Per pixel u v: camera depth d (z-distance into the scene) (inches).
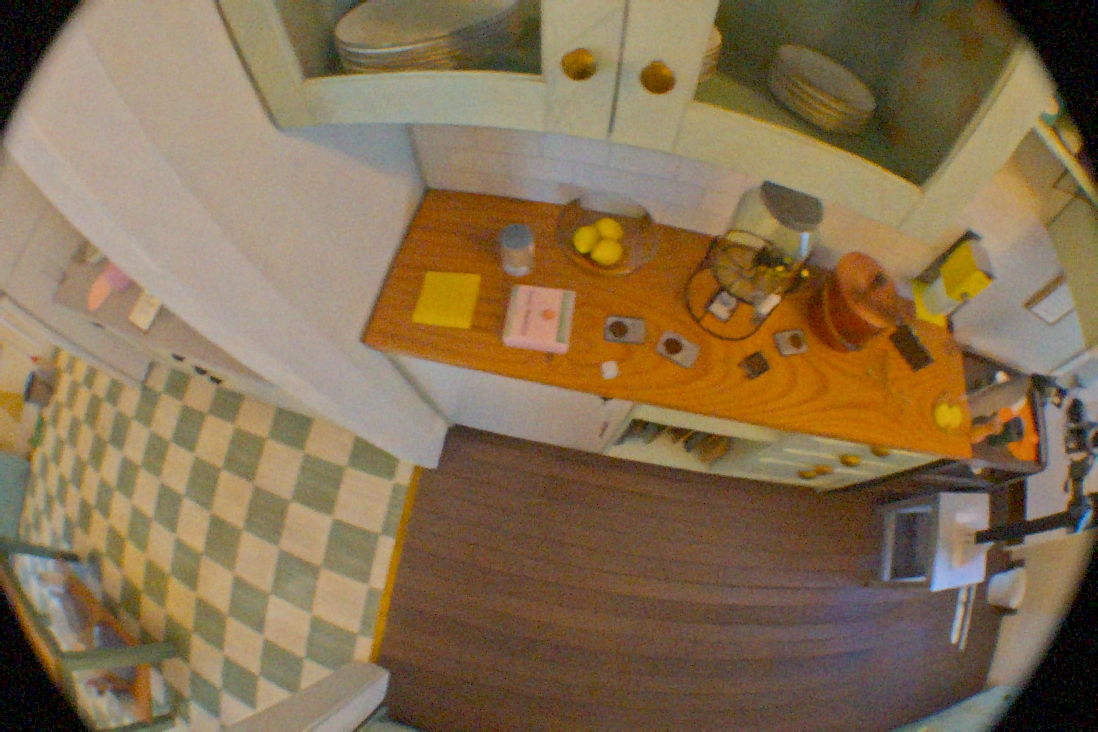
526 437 63.64
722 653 54.57
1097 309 11.99
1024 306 28.57
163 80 10.49
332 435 68.88
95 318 38.15
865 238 33.02
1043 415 34.25
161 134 11.81
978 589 51.22
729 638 55.51
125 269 14.67
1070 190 13.34
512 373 34.96
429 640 56.41
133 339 52.47
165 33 9.14
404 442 50.87
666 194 36.77
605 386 34.35
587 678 54.08
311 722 30.54
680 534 62.64
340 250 30.53
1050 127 9.35
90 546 55.85
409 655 55.26
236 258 18.93
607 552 61.93
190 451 66.86
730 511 63.70
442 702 52.19
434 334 36.17
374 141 30.69
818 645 53.23
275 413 70.23
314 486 65.45
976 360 39.29
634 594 59.26
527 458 67.65
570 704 52.31
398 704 51.62
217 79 13.65
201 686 47.97
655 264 38.72
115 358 61.44
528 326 34.52
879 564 57.76
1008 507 56.53
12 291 30.40
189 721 43.46
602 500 65.03
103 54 6.57
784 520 62.59
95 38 5.68
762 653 53.90
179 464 65.71
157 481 63.99
